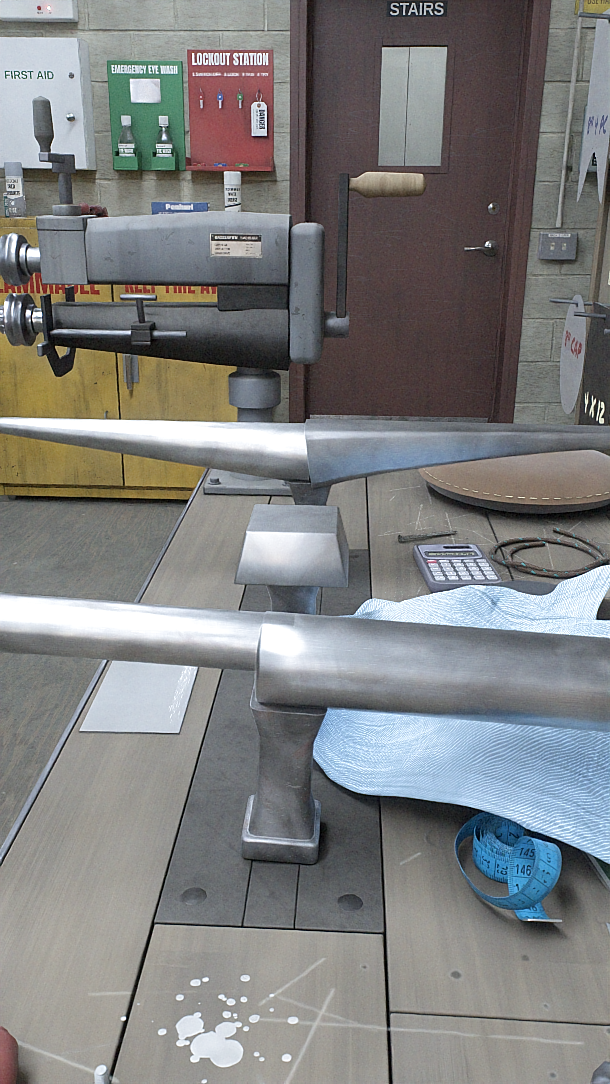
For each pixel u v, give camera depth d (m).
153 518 3.850
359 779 0.609
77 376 3.807
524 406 4.229
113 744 0.663
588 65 3.769
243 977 0.470
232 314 1.149
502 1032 0.441
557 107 3.824
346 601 0.895
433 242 4.174
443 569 0.939
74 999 0.457
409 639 0.507
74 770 0.633
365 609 0.815
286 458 0.897
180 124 3.909
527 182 3.913
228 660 0.512
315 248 1.111
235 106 3.882
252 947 0.488
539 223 3.971
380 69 3.957
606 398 1.702
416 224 4.153
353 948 0.488
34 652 0.521
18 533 3.673
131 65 3.847
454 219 4.138
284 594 0.648
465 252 4.180
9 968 0.475
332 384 4.407
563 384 2.045
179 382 3.791
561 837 0.524
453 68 3.941
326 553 0.619
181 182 3.999
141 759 0.646
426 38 3.910
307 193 4.102
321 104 4.016
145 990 0.462
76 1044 0.433
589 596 0.715
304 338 1.146
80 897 0.521
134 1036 0.438
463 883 0.533
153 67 3.845
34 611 0.515
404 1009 0.453
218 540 1.048
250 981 0.467
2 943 0.490
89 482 3.954
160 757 0.648
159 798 0.605
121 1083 0.415
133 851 0.557
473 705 0.502
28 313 1.183
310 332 1.143
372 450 0.890
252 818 0.548
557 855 0.503
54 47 3.716
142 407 3.834
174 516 3.875
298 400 4.267
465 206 4.118
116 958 0.481
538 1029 0.443
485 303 4.248
